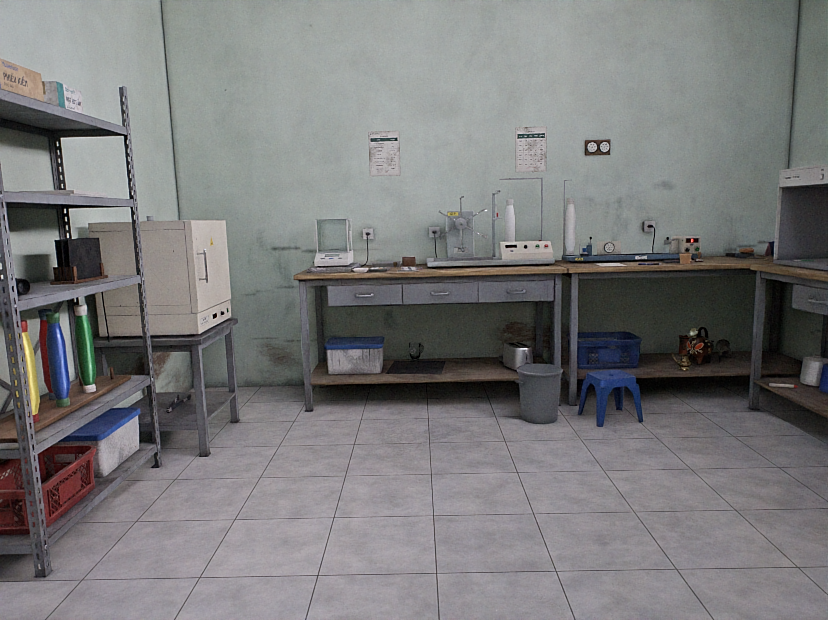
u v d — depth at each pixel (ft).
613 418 11.631
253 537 7.606
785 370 12.429
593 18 13.228
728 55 13.313
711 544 7.172
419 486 8.917
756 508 8.004
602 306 14.189
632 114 13.524
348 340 13.421
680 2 13.159
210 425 11.853
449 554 7.104
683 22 13.220
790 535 7.326
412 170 13.765
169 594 6.487
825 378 10.759
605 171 13.720
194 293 9.912
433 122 13.599
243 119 13.637
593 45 13.313
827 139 12.364
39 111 7.629
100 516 8.269
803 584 6.371
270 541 7.500
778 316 13.950
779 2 13.137
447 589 6.440
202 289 10.165
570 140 13.625
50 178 9.131
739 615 5.911
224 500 8.640
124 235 9.775
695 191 13.764
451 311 14.248
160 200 13.015
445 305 14.228
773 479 8.844
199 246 10.075
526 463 9.638
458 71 13.427
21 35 8.546
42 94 7.375
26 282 7.142
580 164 13.702
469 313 14.250
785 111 13.478
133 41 11.952
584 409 12.209
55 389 7.890
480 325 14.291
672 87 13.428
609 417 11.694
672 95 13.453
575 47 13.323
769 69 13.348
